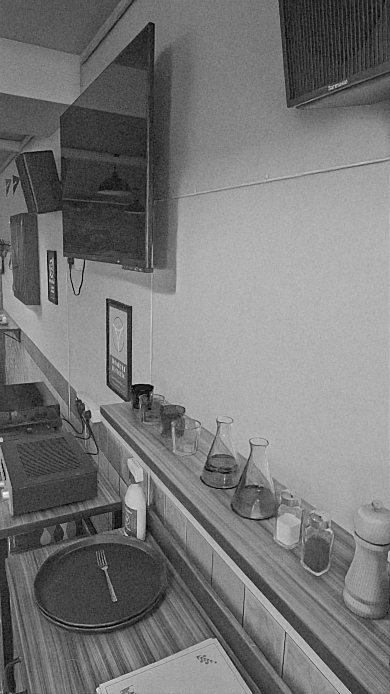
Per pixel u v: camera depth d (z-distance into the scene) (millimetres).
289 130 842
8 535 1489
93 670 1020
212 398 1161
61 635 1107
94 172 1537
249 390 1013
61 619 1133
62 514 1566
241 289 1014
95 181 1534
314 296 813
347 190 732
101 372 2017
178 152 1234
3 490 1547
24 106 2040
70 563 1331
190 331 1243
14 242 3511
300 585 647
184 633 1125
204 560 1262
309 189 807
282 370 907
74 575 1284
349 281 741
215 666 1022
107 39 1660
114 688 963
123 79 1248
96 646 1081
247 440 1033
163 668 1012
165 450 1061
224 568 1166
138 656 1058
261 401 976
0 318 4560
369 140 688
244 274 1000
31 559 1368
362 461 742
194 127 1149
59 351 2774
